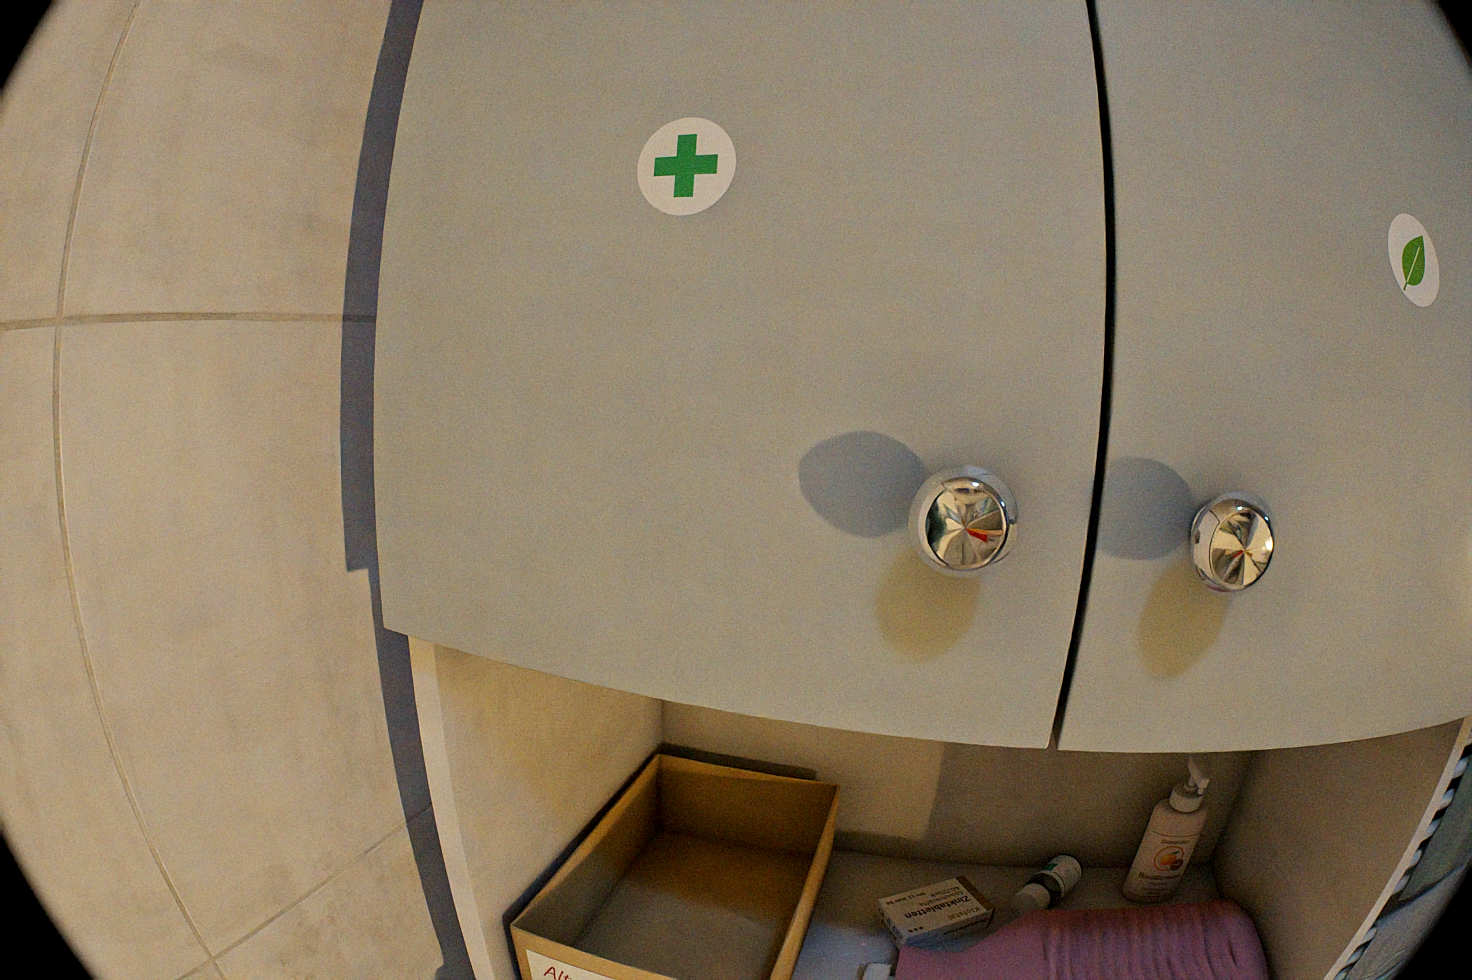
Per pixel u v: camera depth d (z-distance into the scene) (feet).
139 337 0.742
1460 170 0.492
